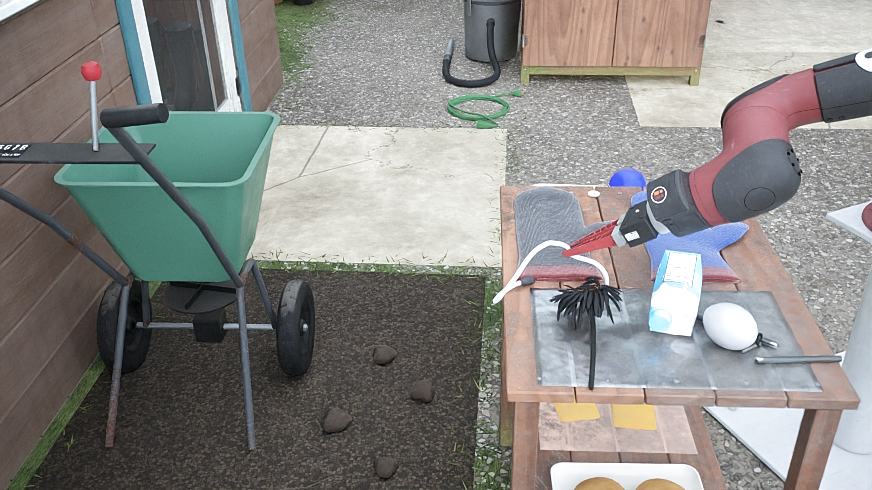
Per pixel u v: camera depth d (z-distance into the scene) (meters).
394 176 3.204
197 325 2.143
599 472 1.568
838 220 1.700
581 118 3.656
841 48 4.379
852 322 2.355
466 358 2.250
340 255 2.716
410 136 3.526
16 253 1.900
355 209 2.983
